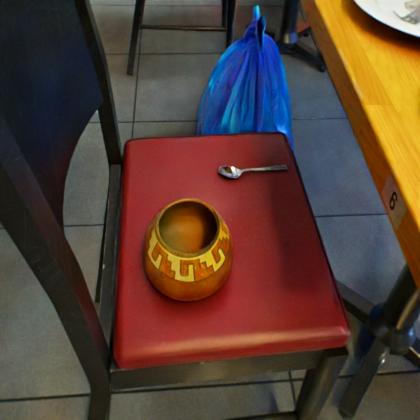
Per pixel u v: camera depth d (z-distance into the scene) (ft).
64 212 4.398
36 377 3.308
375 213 4.564
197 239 2.171
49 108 1.950
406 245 1.122
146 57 6.432
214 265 1.849
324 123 5.552
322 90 6.048
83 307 1.518
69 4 2.094
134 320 1.929
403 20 1.689
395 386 3.372
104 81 2.418
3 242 4.122
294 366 2.103
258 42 3.493
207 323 1.923
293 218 2.349
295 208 2.404
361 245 4.273
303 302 2.015
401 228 1.147
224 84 3.807
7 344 3.469
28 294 3.770
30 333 3.538
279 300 2.012
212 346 1.882
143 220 2.302
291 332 1.932
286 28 6.336
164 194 2.432
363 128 1.389
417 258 1.068
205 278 1.837
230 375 2.081
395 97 1.416
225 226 1.972
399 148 1.245
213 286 1.877
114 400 3.220
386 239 4.336
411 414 3.239
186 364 1.955
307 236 2.275
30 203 1.187
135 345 1.861
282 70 4.015
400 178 1.165
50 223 1.305
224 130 3.690
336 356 1.999
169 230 2.162
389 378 3.412
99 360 1.751
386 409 3.256
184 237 2.174
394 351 3.327
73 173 4.770
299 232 2.285
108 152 2.720
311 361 2.090
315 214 4.518
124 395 3.247
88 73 2.311
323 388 2.221
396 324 3.243
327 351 2.013
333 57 1.667
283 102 3.842
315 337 1.935
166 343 1.871
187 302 1.984
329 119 5.612
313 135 5.381
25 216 1.178
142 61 6.354
